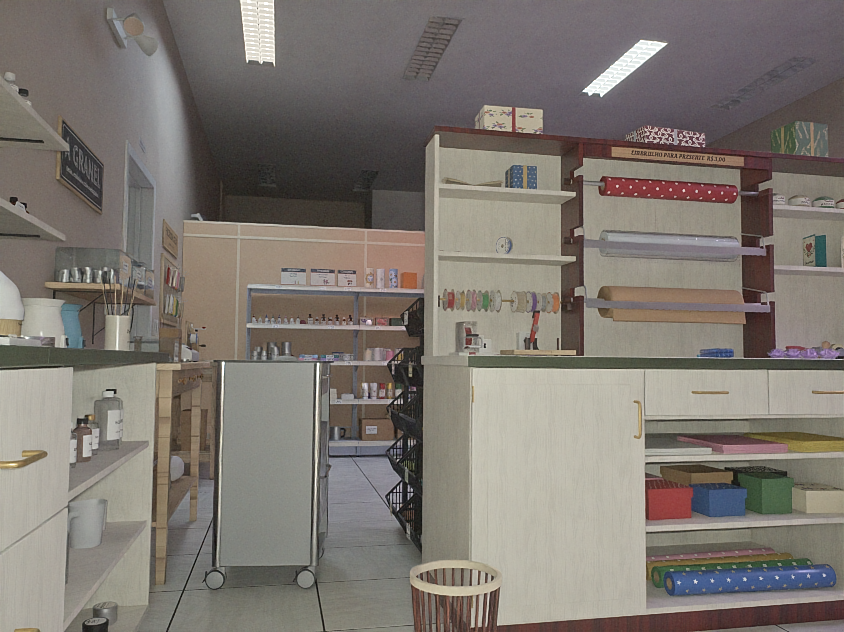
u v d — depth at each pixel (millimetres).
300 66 6219
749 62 6053
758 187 3017
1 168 2231
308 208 11431
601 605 2133
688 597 2290
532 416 2116
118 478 2180
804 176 3181
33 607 1080
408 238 6860
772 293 3112
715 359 2243
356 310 6700
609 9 5162
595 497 2145
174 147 5805
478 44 5754
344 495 4496
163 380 2736
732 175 3102
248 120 7647
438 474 2486
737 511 2374
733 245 2911
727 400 2262
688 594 2304
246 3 5163
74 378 2169
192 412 3779
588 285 2928
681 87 6618
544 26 5434
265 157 9052
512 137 2694
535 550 2095
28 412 1040
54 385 1159
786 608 2353
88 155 3177
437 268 2638
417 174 9818
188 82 6576
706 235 3058
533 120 2747
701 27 5427
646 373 2207
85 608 2141
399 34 5589
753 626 2323
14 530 994
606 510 2150
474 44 5755
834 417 2364
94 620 1911
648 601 2249
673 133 2882
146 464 2199
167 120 5424
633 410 2190
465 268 2819
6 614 971
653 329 2980
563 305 2825
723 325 3051
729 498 2365
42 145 2158
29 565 1059
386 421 6366
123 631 1964
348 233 6738
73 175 2955
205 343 6405
